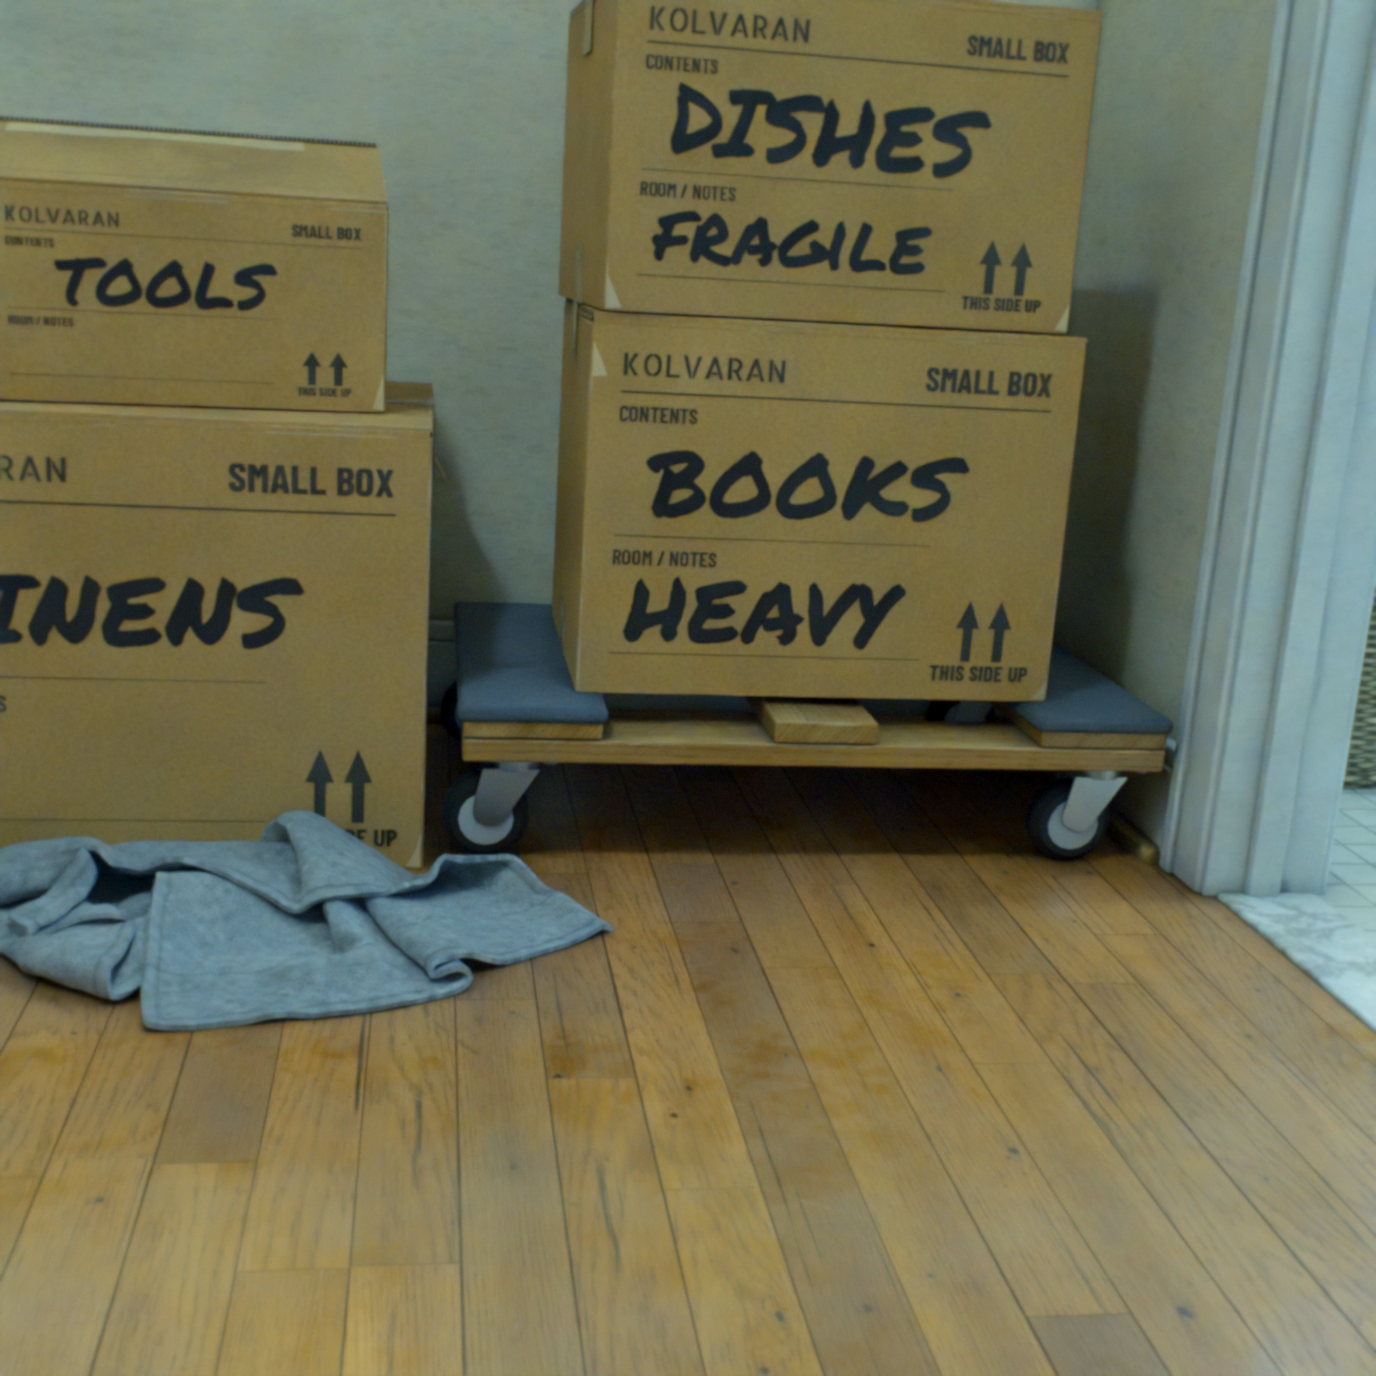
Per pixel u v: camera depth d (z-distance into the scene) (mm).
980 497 1458
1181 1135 1063
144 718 1362
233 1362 799
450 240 1747
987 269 1420
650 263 1367
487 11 1696
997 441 1448
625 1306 859
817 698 1513
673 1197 959
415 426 1336
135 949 1180
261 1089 1051
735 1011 1197
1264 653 1423
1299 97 1328
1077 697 1539
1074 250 1431
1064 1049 1170
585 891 1400
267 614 1354
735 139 1354
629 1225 930
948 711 1831
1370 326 1363
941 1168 1007
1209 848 1466
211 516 1329
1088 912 1421
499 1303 855
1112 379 1713
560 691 1453
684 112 1341
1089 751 1479
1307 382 1367
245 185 1342
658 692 1463
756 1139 1027
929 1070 1128
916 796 1699
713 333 1391
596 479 1408
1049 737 1470
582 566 1427
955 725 1528
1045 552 1479
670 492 1419
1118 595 1687
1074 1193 989
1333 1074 1157
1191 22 1551
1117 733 1478
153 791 1378
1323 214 1334
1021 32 1376
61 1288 846
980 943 1343
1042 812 1519
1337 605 1421
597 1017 1175
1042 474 1461
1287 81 1347
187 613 1345
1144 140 1649
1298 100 1329
